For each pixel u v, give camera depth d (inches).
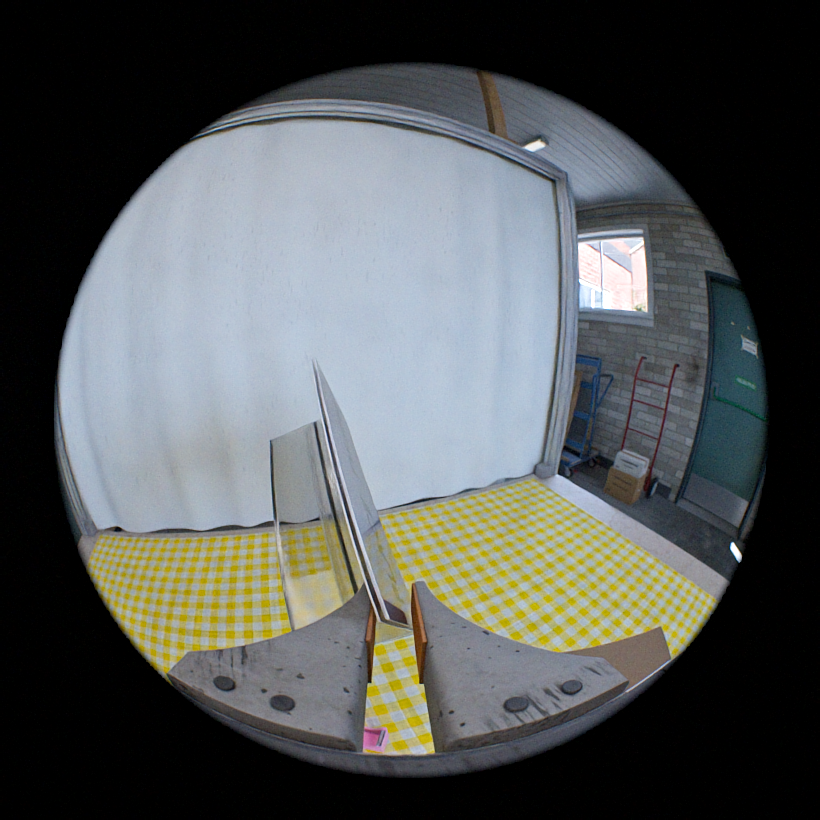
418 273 23.69
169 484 19.98
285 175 16.41
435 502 29.96
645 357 76.03
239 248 17.65
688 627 9.00
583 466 102.79
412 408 27.13
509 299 27.89
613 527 23.68
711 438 59.77
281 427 22.64
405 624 3.17
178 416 18.96
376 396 25.14
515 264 27.01
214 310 18.03
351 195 19.23
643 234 64.79
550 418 35.36
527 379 31.41
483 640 2.21
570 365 31.37
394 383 25.61
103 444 15.56
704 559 41.15
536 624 14.79
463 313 26.10
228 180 14.51
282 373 21.50
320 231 19.58
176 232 14.33
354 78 25.67
